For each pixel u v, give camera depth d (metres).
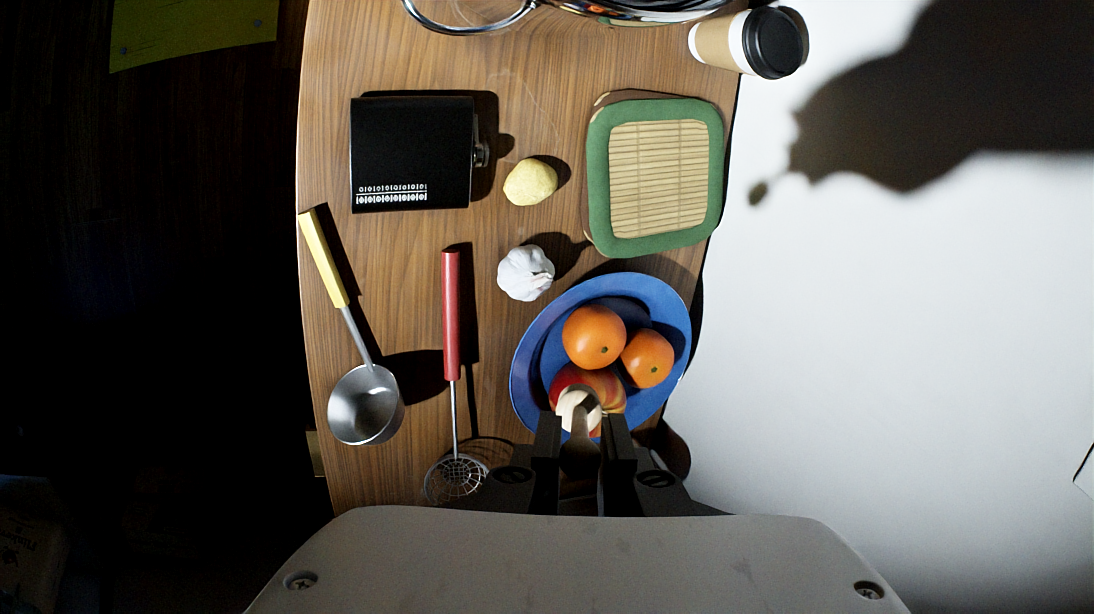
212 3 0.774
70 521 0.719
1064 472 0.167
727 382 0.517
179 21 0.756
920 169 0.284
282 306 1.195
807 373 0.409
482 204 0.415
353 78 0.329
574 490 0.622
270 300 1.174
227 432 1.276
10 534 0.540
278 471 1.402
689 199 0.476
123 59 0.724
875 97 0.311
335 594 0.053
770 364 0.455
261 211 1.070
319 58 0.312
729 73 0.437
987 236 0.235
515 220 0.432
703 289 0.552
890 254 0.320
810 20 0.355
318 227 0.360
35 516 0.651
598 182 0.433
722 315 0.522
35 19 0.511
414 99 0.338
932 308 0.285
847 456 0.361
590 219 0.448
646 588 0.058
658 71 0.413
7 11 0.429
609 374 0.483
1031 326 0.204
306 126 0.332
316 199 0.361
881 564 0.309
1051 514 0.170
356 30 0.312
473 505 0.099
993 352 0.235
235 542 1.248
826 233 0.382
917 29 0.254
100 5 0.621
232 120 0.942
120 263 0.946
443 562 0.064
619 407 0.478
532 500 0.106
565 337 0.467
